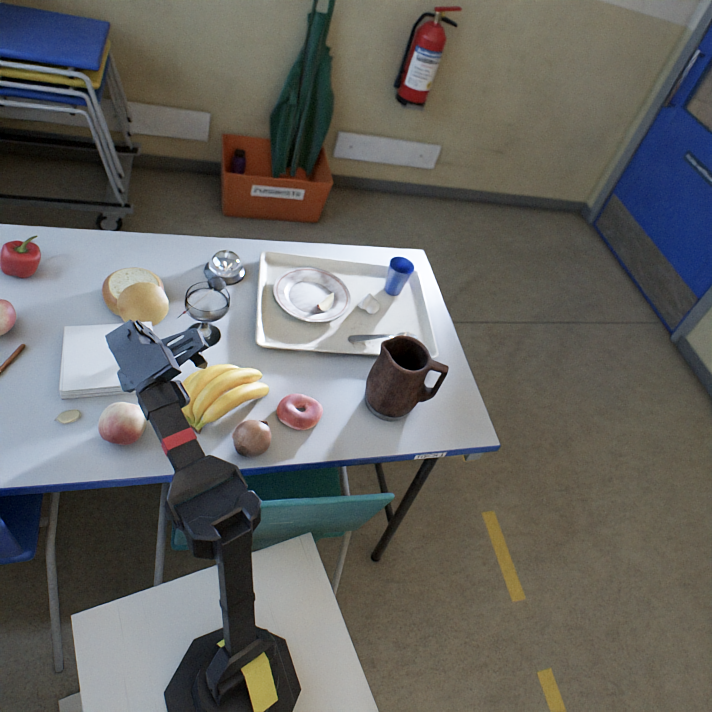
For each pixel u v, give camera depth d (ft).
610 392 9.140
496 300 9.932
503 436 7.831
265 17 8.561
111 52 8.257
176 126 9.186
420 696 5.279
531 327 9.699
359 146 10.395
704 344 10.058
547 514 7.149
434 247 10.484
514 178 12.024
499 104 10.735
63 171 8.869
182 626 3.367
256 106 9.424
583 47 10.445
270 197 9.262
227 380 3.955
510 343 9.245
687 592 6.947
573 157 12.108
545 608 6.265
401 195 11.395
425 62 9.182
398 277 5.345
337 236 9.839
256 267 5.240
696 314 10.217
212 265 4.914
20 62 6.742
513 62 10.243
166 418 2.823
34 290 4.310
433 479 7.011
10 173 8.475
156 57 8.483
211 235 8.885
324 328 4.957
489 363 8.768
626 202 12.018
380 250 5.987
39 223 7.961
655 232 11.264
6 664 4.499
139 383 2.871
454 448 4.485
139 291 4.346
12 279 4.317
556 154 11.922
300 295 5.121
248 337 4.638
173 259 4.990
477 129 10.961
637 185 11.762
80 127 8.820
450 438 4.542
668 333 10.828
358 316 5.189
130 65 8.449
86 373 3.859
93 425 3.714
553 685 5.704
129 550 5.400
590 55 10.597
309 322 4.953
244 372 4.088
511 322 9.628
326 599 3.731
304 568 3.829
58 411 3.705
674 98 11.008
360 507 3.760
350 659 3.520
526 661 5.797
